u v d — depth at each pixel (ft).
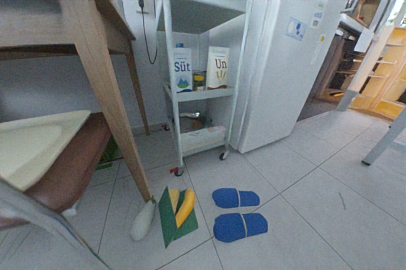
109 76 0.876
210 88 1.830
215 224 1.493
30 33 0.625
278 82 1.958
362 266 1.127
